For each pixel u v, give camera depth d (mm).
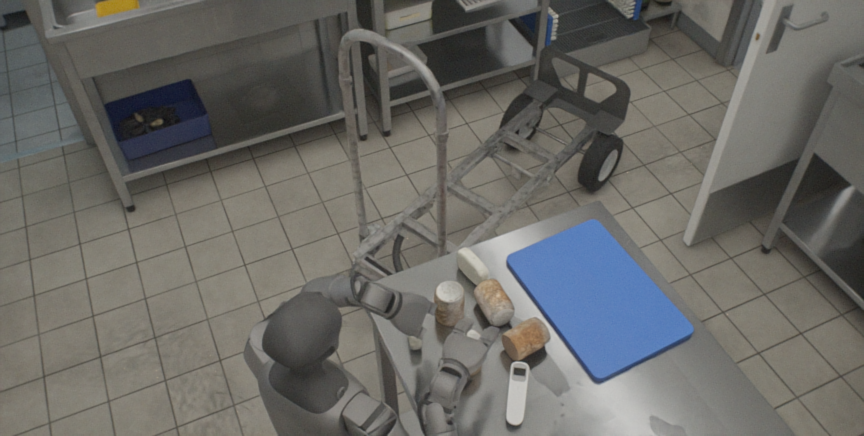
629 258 1900
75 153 3559
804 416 2600
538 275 1868
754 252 3094
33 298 2990
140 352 2815
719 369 1699
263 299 2972
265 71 3632
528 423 1618
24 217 3286
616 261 1894
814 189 3268
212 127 3362
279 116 3406
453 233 3189
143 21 2721
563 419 1623
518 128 3273
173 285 3025
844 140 2516
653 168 3434
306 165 3481
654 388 1670
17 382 2736
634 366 1708
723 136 2697
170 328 2886
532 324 1702
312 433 1428
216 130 3348
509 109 3375
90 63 2756
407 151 3535
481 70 3613
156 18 2734
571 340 1739
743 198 3037
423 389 1677
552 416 1628
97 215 3288
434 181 3399
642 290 1832
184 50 2877
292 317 1293
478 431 1607
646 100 3760
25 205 3334
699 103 3738
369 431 1376
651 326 1762
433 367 1714
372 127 3653
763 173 2971
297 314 1297
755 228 3182
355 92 3372
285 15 2957
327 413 1392
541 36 3581
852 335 2818
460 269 1904
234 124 3374
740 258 3074
